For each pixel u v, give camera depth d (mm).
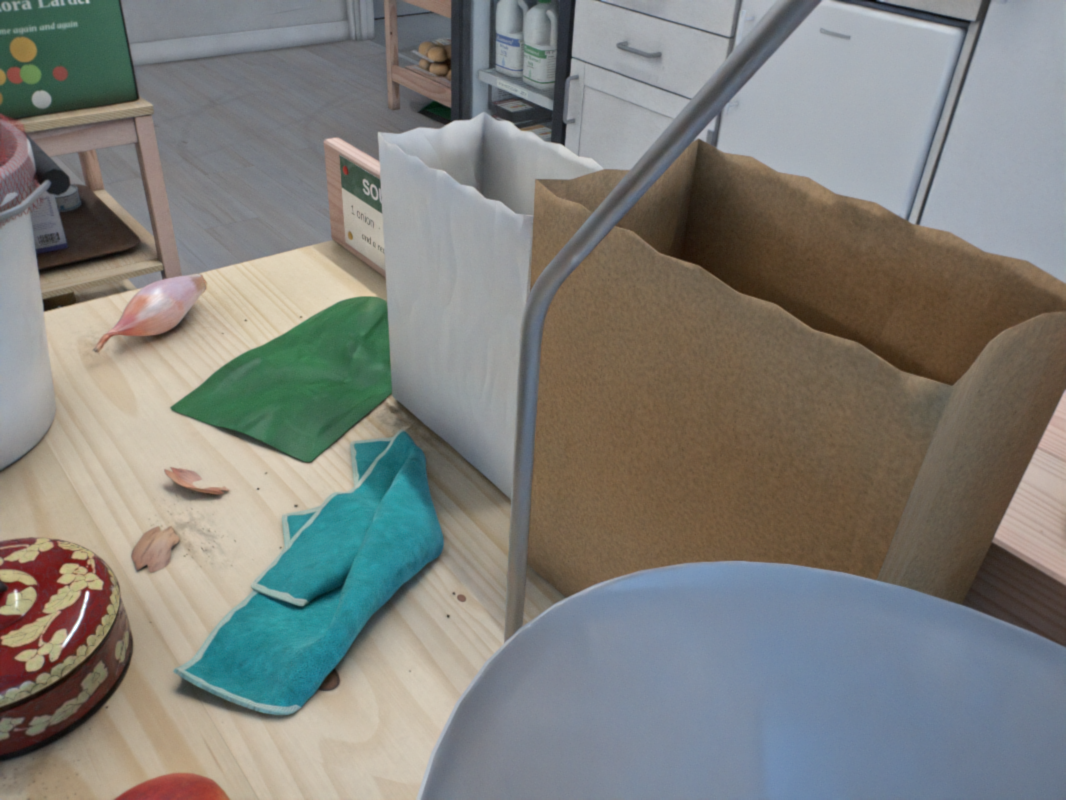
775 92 2186
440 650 539
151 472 660
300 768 472
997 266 415
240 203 3053
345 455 686
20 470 655
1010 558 474
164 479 654
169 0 4282
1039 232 1817
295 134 3639
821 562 389
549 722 264
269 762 474
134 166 3275
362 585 538
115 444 684
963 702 282
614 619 284
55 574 502
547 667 269
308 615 549
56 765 468
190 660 519
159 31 4317
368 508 612
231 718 495
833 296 489
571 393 492
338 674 521
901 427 336
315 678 504
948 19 1886
